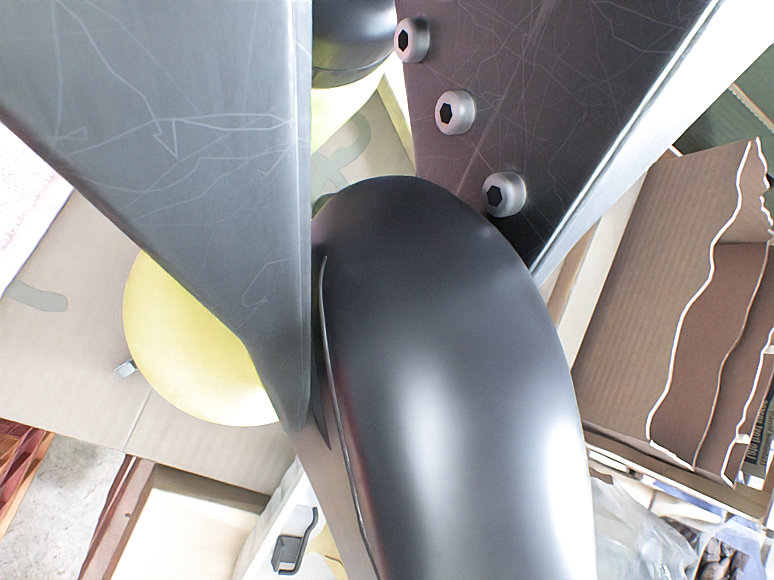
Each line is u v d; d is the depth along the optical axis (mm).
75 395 276
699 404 477
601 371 398
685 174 406
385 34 123
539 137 59
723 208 363
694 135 482
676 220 395
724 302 498
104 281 278
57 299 270
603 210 62
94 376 279
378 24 119
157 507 298
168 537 301
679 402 495
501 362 51
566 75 54
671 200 408
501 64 61
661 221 407
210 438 306
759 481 1026
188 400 195
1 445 454
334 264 54
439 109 70
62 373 273
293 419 65
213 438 307
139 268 198
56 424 274
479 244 57
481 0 62
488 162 68
